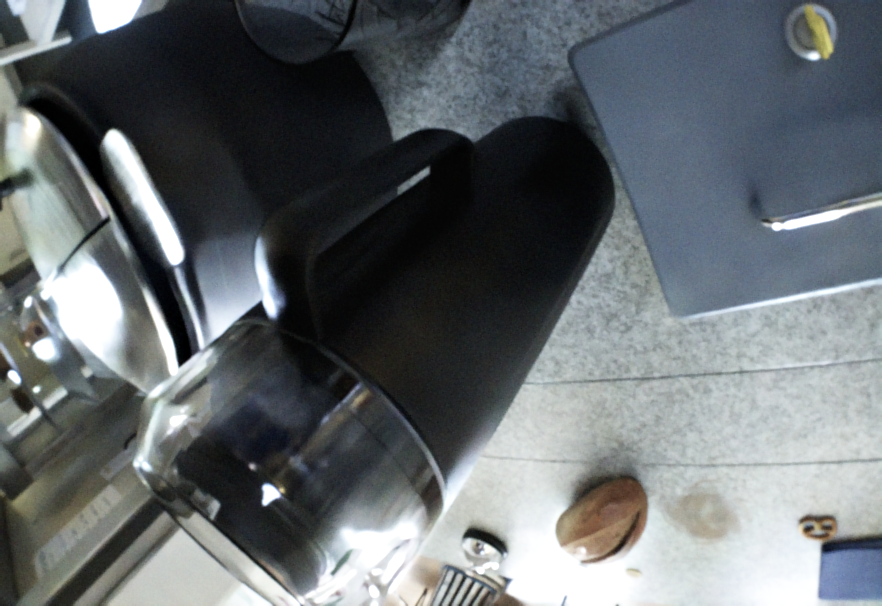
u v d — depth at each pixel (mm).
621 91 230
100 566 481
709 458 442
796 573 459
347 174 160
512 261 209
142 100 240
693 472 463
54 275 281
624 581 645
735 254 244
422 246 191
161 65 248
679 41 200
